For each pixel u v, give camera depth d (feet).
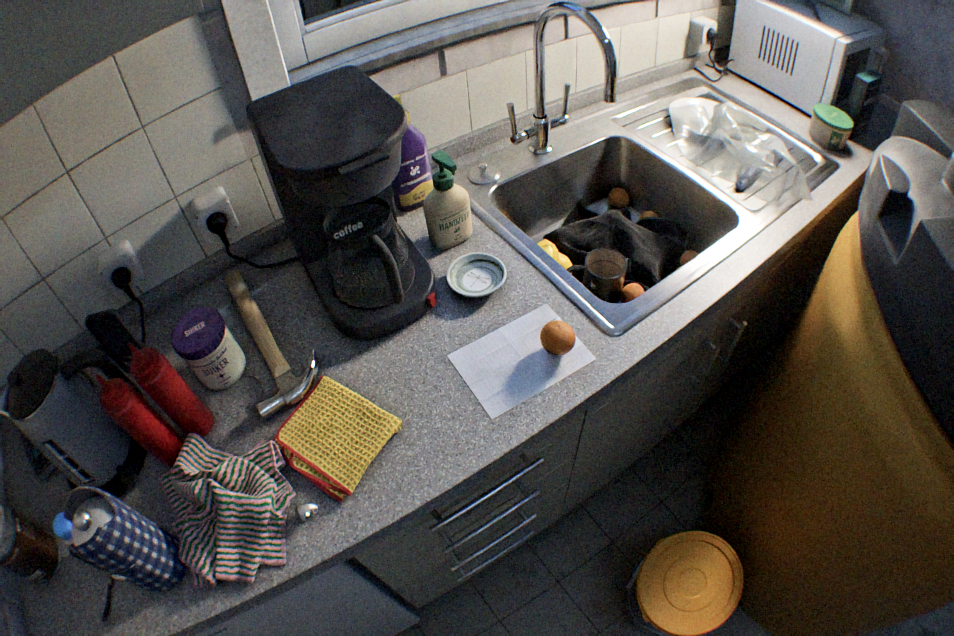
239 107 2.602
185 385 2.212
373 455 2.214
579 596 4.330
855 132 3.600
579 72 3.802
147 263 2.806
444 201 2.837
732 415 5.340
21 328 2.431
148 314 2.964
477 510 2.966
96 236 2.485
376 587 2.933
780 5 3.593
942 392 1.640
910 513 1.888
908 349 1.874
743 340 4.328
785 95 3.963
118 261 2.504
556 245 3.670
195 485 1.945
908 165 2.232
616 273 3.398
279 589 1.944
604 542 4.650
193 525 1.955
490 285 2.826
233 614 1.887
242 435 2.387
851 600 2.550
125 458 2.198
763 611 3.616
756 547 3.514
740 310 3.618
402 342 2.674
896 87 3.859
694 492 4.845
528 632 4.155
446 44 3.093
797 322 3.443
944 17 2.845
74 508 1.620
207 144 2.604
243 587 1.894
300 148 1.975
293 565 1.963
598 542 4.658
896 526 2.003
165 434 2.169
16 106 1.103
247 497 1.963
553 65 3.621
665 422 4.360
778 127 3.744
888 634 3.280
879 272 2.133
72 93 1.932
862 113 3.451
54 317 2.563
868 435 2.187
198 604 1.832
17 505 2.100
